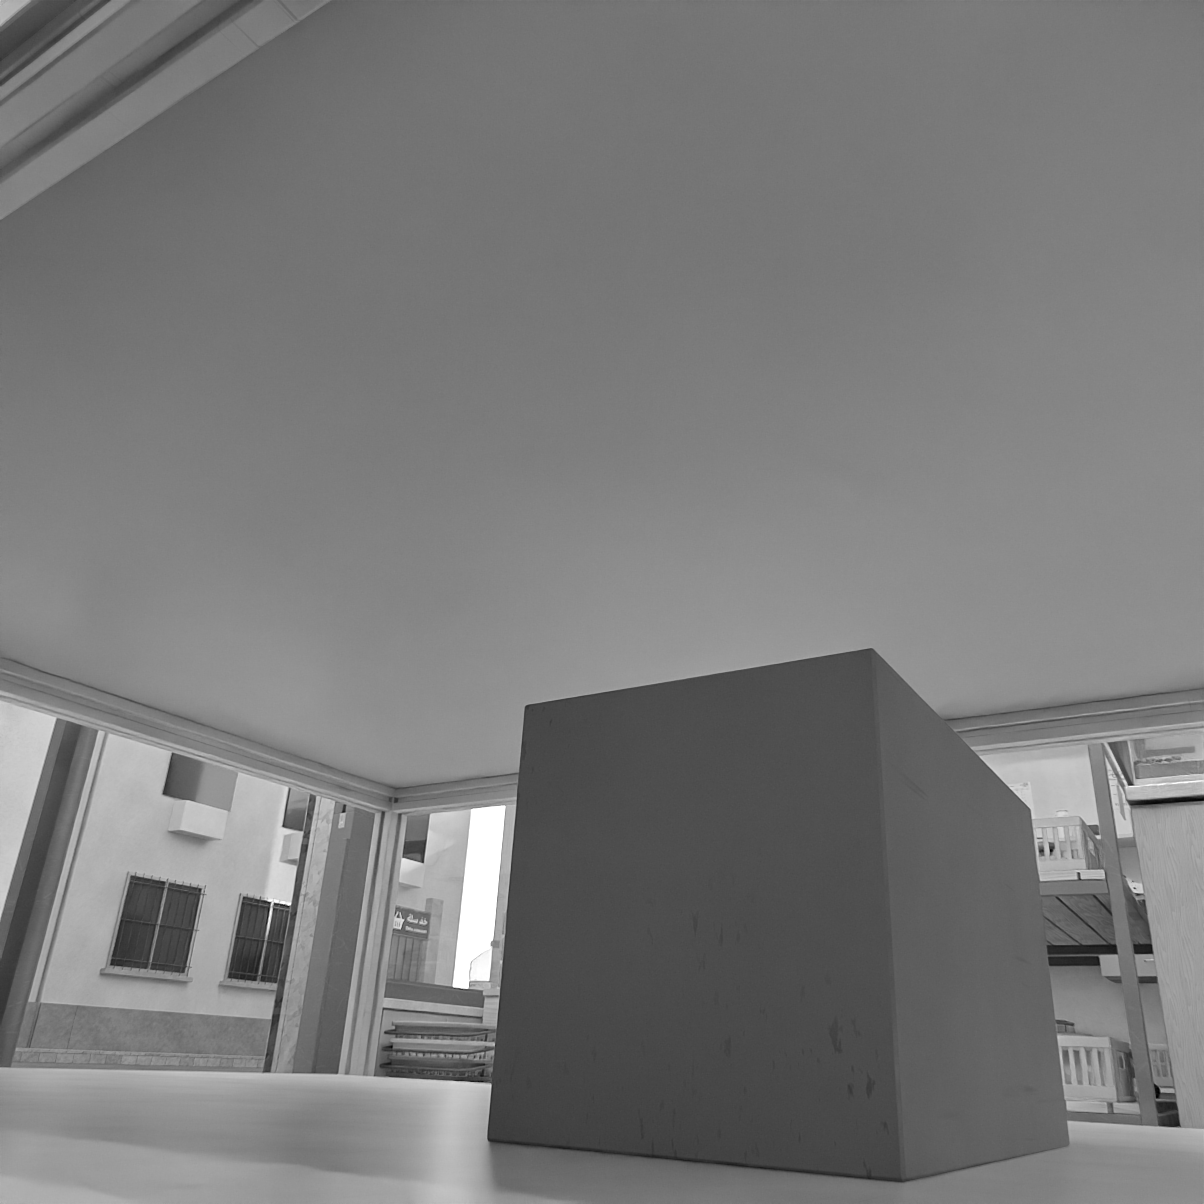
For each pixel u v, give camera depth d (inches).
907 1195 14.46
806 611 43.06
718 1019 18.69
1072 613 42.11
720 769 20.56
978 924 23.00
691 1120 18.27
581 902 21.13
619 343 27.51
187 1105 27.28
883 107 20.45
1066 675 48.56
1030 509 34.59
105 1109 24.31
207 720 61.35
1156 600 40.65
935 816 21.47
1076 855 99.25
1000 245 23.70
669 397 29.65
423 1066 113.04
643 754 21.67
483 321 26.93
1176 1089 82.34
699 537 37.43
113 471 34.87
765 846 19.45
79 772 93.82
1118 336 26.41
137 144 22.08
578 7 18.78
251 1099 31.74
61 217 24.15
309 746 65.69
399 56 19.86
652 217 23.36
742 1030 18.38
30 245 25.05
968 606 41.92
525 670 51.08
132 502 36.82
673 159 21.84
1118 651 45.60
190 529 38.57
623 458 32.75
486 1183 13.61
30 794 88.29
